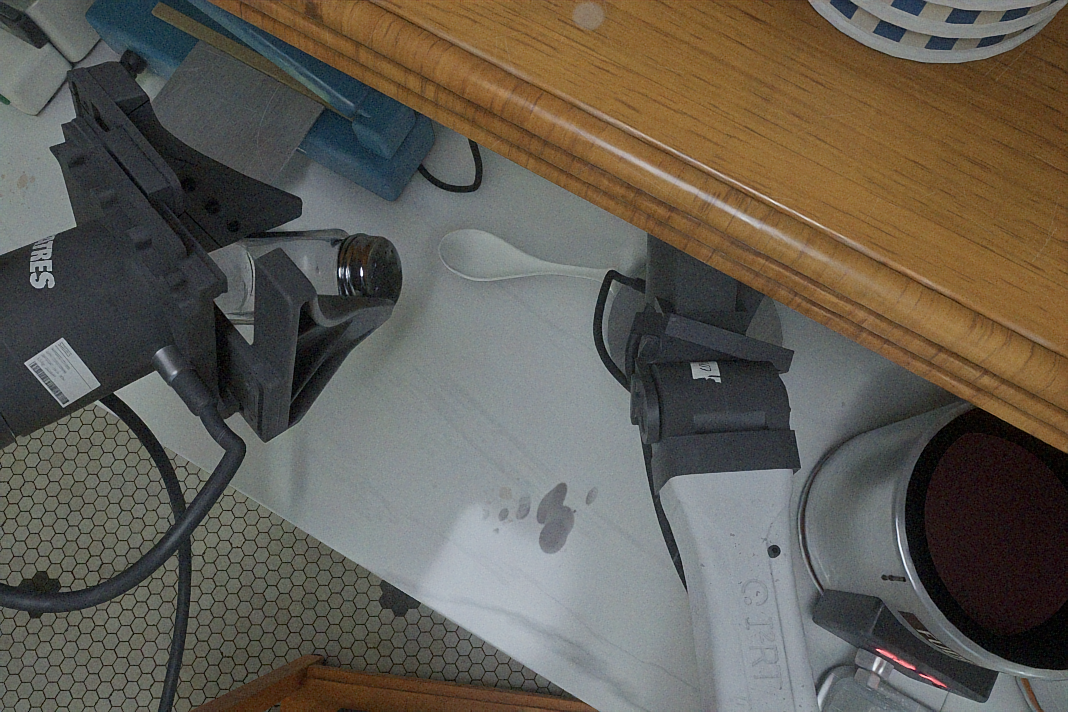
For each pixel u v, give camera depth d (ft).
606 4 0.820
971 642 1.513
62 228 2.369
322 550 5.077
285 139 2.199
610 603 2.122
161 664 4.908
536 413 2.244
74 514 5.122
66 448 5.223
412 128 2.233
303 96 2.231
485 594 2.126
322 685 4.427
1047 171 0.778
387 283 1.214
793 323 2.311
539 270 2.303
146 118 0.911
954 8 0.736
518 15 0.817
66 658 4.914
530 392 2.258
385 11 0.822
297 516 2.172
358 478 2.198
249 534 5.098
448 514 2.176
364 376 2.267
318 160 2.351
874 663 1.862
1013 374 0.743
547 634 2.103
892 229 0.763
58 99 2.472
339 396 2.252
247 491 2.188
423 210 2.389
